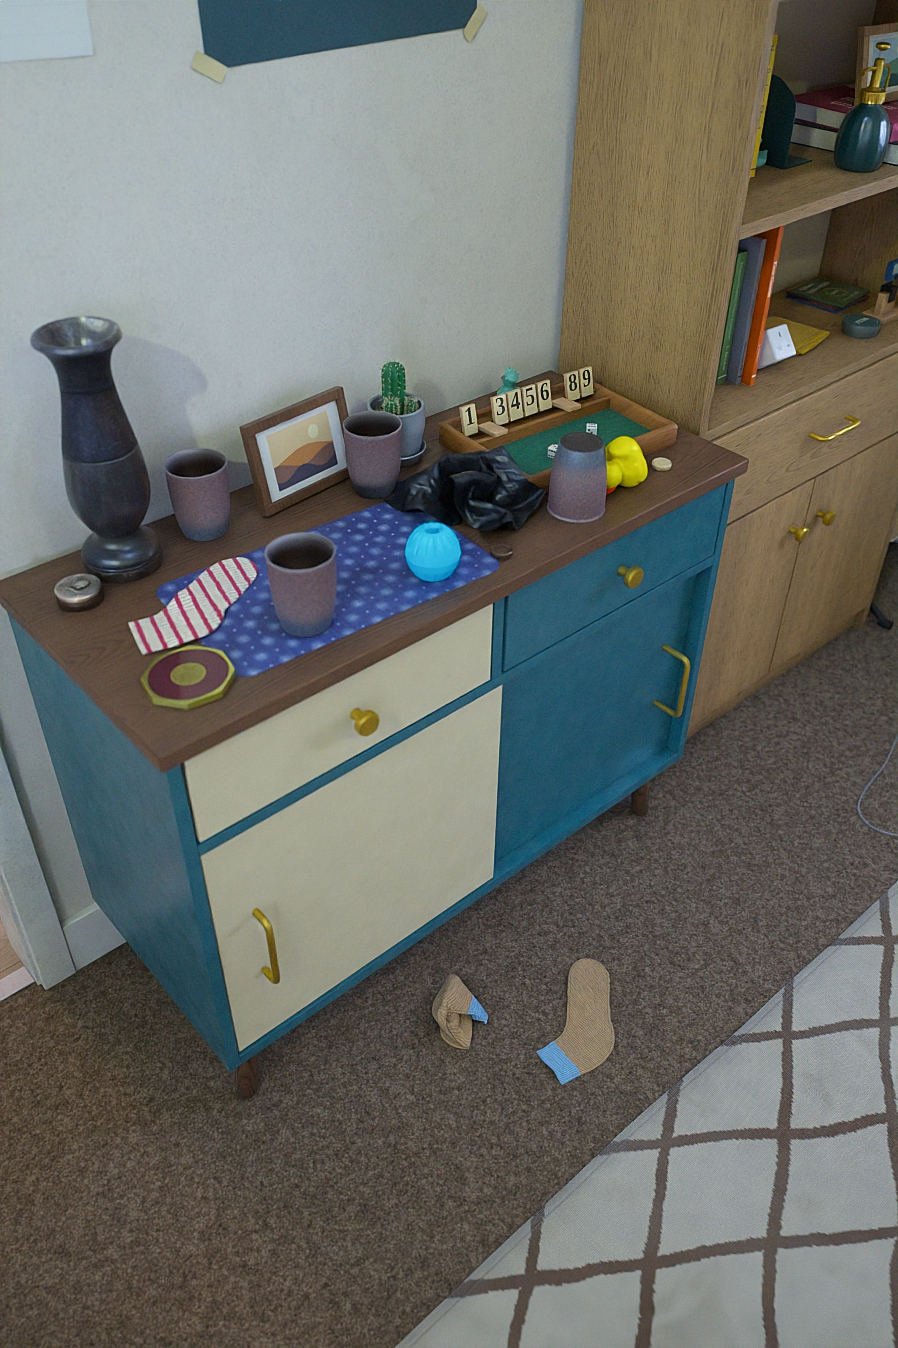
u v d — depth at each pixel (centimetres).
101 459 128.3
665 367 172.7
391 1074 169.9
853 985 182.3
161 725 117.9
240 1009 148.5
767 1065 170.9
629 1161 158.9
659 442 165.6
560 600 151.6
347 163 146.2
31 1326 142.0
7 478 135.7
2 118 116.1
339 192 147.5
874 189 173.3
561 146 169.7
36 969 179.0
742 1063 171.1
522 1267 147.5
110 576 137.6
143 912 153.3
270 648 128.2
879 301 209.4
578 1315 142.9
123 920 165.8
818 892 198.2
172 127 128.4
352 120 143.6
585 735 180.1
